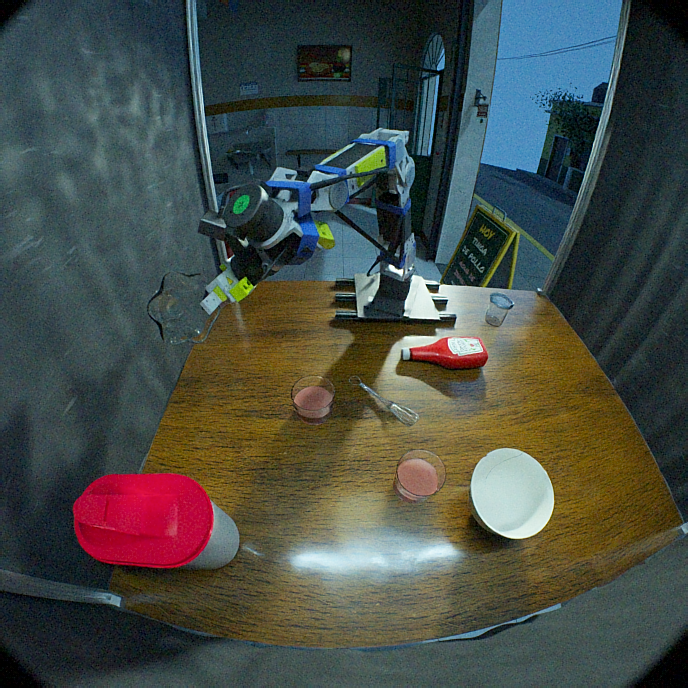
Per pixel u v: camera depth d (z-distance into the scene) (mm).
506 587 304
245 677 144
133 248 435
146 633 192
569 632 146
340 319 779
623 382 557
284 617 290
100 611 208
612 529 331
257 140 3265
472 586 315
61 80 182
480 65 1397
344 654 231
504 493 416
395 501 432
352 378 633
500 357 684
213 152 3329
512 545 355
